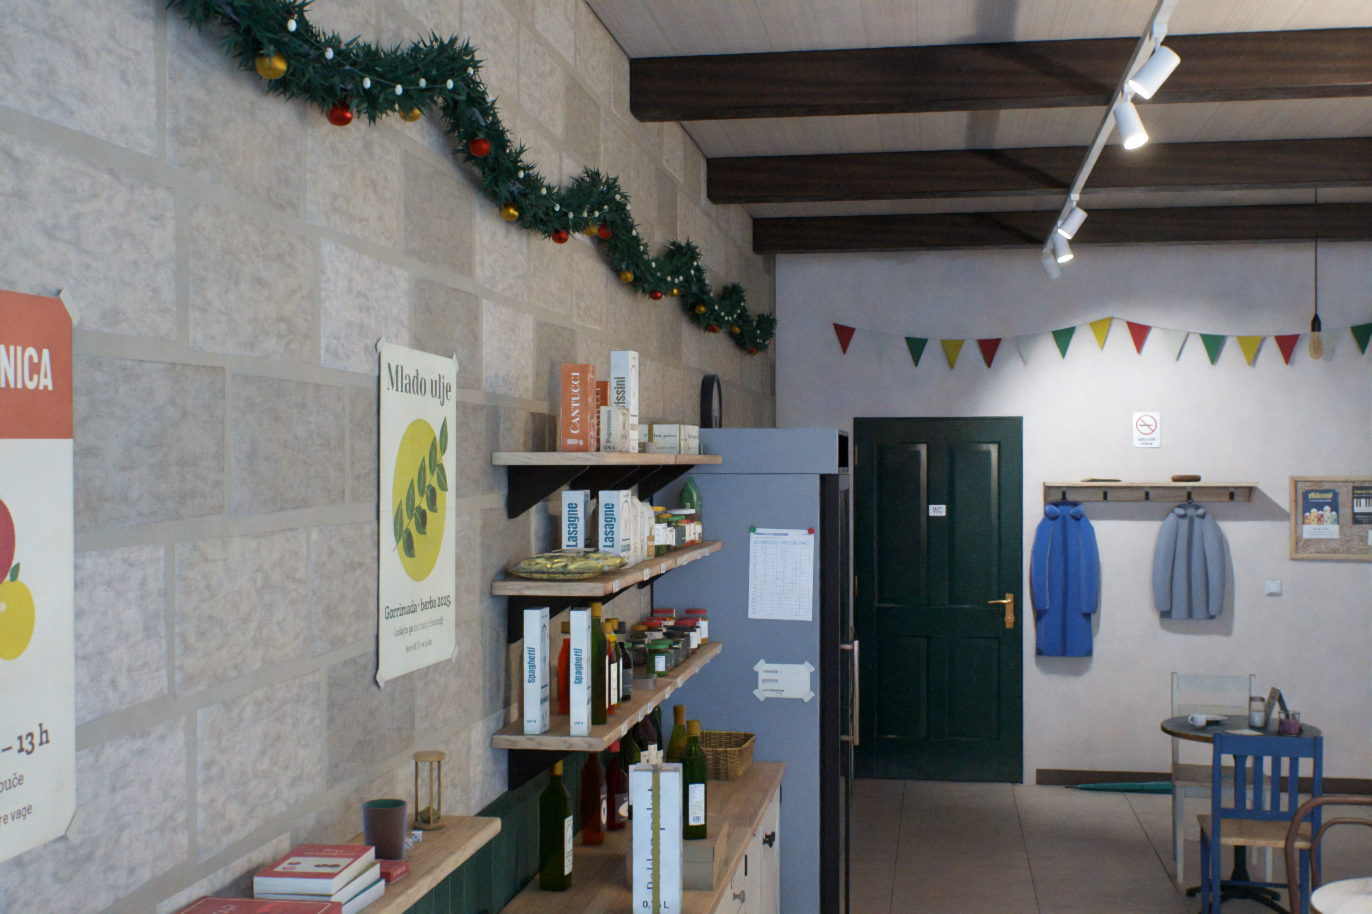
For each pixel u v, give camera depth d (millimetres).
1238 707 7066
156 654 1915
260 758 2204
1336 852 7265
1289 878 4483
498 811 3356
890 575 8936
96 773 1779
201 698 2034
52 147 1694
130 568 1854
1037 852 7266
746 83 4755
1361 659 8523
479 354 3259
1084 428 8759
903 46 4685
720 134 5943
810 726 5054
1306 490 8555
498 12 3392
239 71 2138
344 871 2091
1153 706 8699
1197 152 6082
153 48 1909
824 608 5059
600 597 4024
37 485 1654
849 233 7894
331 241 2467
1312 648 8564
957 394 8872
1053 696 8787
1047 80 4611
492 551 3341
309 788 2379
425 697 2910
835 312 8983
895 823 7849
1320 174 6009
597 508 4065
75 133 1739
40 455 1659
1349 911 3735
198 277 2024
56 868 1697
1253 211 7580
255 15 1940
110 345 1812
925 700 8909
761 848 4530
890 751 8934
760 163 6358
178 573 1968
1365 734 8520
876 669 8952
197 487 2017
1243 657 8622
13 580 1611
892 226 7859
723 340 6884
